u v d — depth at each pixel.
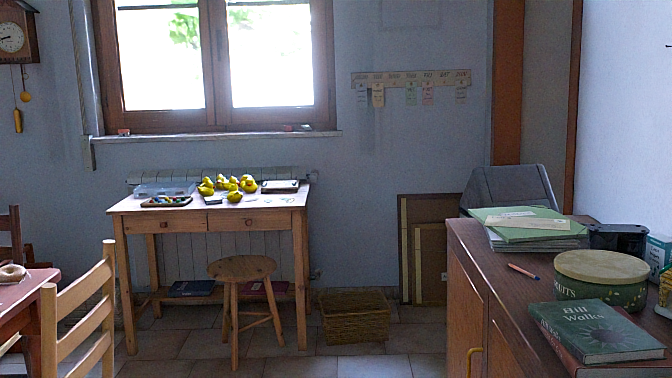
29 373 2.264
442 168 3.339
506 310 1.208
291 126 3.266
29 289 1.715
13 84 3.266
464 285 1.643
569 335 0.986
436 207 3.355
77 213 3.411
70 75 3.253
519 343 1.136
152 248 3.238
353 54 3.217
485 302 1.406
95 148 3.334
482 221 1.713
